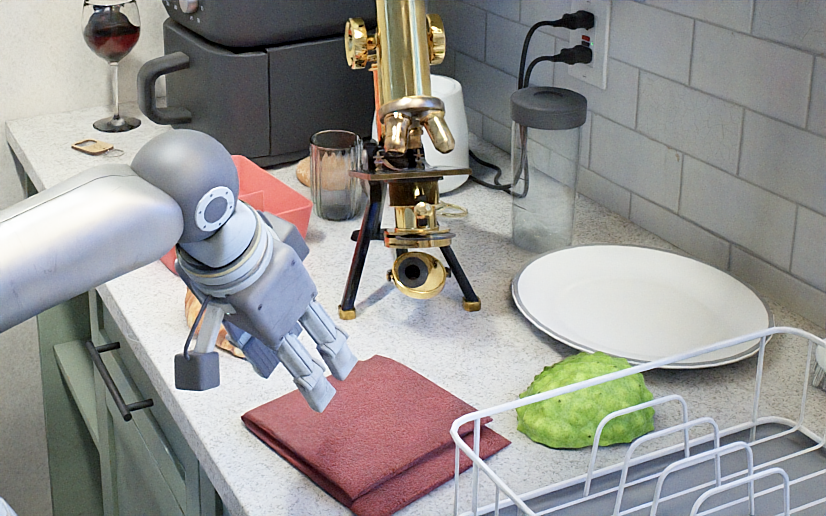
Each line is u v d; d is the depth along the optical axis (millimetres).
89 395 1747
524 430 960
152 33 1853
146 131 1717
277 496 895
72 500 1982
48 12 1779
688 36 1230
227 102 1518
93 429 1662
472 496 833
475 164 1547
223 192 696
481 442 939
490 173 1514
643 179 1327
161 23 1854
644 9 1290
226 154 713
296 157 1558
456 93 1433
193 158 693
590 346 1053
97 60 1828
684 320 1123
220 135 1538
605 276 1215
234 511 908
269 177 1404
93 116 1792
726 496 875
